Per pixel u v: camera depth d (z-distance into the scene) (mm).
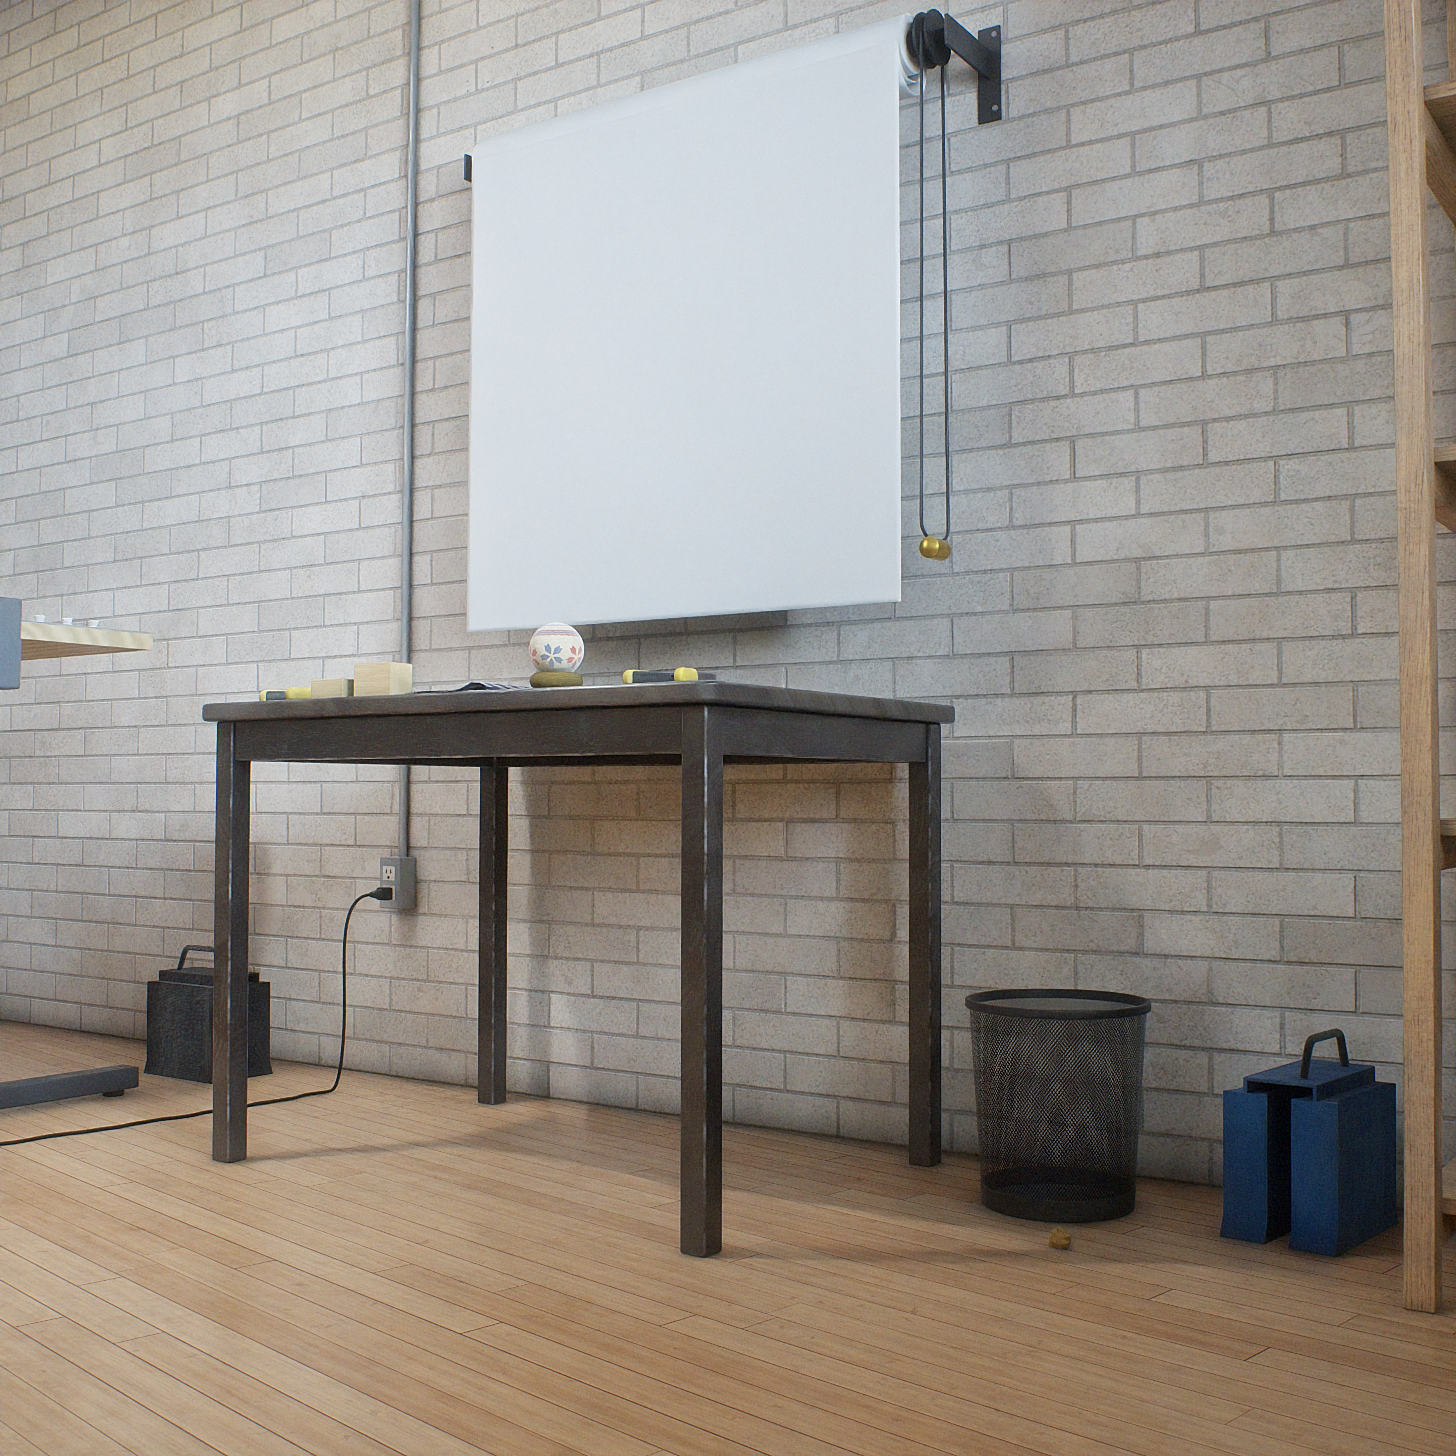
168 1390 1559
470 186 3319
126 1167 2507
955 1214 2251
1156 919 2468
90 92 4074
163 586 3829
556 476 2934
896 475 2547
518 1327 1762
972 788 2647
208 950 3349
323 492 3530
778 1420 1498
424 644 3344
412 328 3383
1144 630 2495
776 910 2848
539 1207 2285
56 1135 2724
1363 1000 2295
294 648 3565
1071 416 2573
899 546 2540
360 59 3517
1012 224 2640
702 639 2956
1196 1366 1637
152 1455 1402
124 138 3984
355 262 3501
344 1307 1826
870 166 2591
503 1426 1480
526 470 2974
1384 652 2296
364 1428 1471
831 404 2617
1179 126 2488
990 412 2651
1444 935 2238
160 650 3827
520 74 3253
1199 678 2444
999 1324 1775
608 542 2862
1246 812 2398
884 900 2730
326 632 3509
